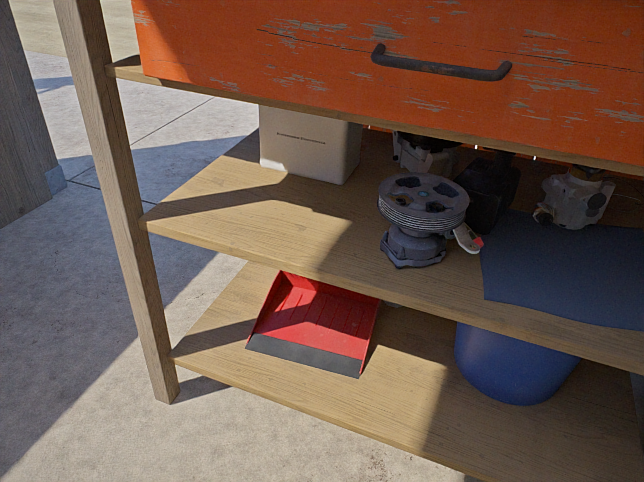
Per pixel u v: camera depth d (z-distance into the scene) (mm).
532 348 797
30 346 1162
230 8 514
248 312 1086
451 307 645
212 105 2484
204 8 525
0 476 907
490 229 770
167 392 1019
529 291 675
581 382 962
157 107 2434
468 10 432
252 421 1021
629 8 388
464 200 668
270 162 934
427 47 461
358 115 546
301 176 924
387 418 880
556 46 421
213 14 525
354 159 936
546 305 653
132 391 1070
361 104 516
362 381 944
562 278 702
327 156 880
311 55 508
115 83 672
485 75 414
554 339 608
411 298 659
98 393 1062
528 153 498
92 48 621
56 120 2256
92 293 1319
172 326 1232
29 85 1536
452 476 940
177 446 969
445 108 485
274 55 524
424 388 936
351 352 997
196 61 564
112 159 705
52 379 1088
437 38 454
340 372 958
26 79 1522
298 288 1153
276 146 910
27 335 1190
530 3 412
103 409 1031
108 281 1361
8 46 1442
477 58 450
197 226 776
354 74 502
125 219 766
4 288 1322
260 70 540
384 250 726
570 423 885
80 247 1483
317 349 996
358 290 688
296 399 905
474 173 802
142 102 2482
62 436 977
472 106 475
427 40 458
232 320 1064
